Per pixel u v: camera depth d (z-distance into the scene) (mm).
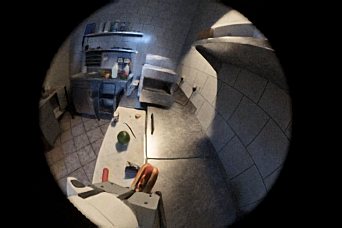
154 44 1270
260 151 235
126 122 558
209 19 557
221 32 211
